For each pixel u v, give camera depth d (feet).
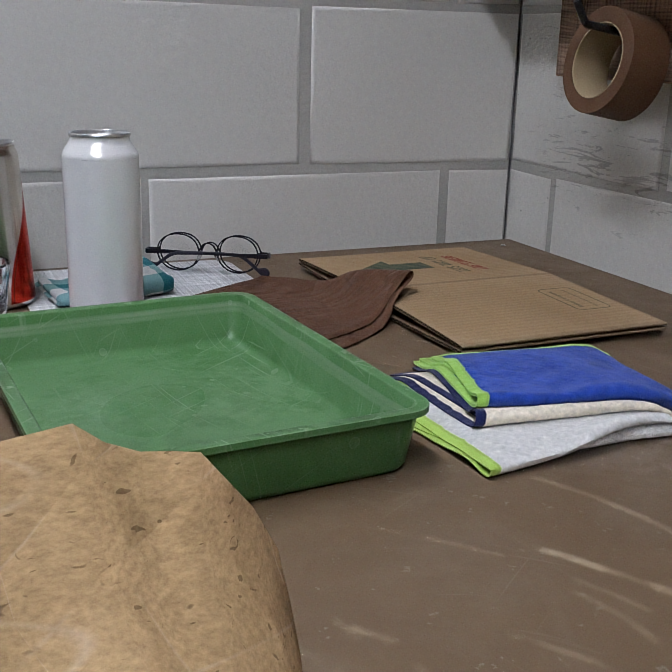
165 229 3.834
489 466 1.952
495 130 4.304
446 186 4.289
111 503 0.695
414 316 2.911
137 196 2.820
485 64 4.195
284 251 4.062
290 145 3.949
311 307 3.121
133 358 2.603
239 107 3.822
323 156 4.015
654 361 2.729
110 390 2.363
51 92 3.530
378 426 1.894
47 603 0.627
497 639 1.433
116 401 2.293
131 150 2.774
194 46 3.689
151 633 0.635
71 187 2.746
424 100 4.127
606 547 1.705
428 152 4.202
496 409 2.130
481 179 4.347
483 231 4.425
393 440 1.927
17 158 2.998
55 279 3.447
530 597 1.544
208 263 3.751
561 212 4.063
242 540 0.789
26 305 3.134
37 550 0.644
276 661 0.717
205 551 0.731
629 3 3.470
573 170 3.964
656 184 3.530
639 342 2.903
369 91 4.017
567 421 2.160
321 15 3.850
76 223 2.769
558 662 1.383
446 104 4.173
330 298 3.220
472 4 4.099
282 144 3.934
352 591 1.549
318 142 3.990
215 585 0.712
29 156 3.560
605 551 1.692
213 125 3.800
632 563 1.654
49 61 3.499
